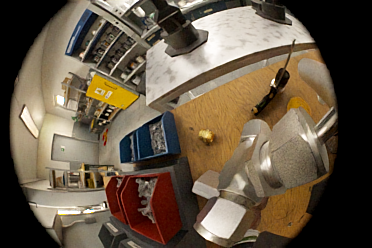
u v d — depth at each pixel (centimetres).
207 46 23.9
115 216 15.8
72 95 159.2
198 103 24.6
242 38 17.0
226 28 20.7
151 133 29.8
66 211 87.9
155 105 34.2
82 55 77.2
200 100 24.4
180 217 13.3
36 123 78.6
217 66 21.0
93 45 77.5
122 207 14.8
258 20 12.0
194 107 25.0
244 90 18.2
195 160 21.8
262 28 11.9
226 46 20.0
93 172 132.1
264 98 12.6
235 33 18.5
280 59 56.9
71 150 216.5
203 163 20.6
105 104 197.6
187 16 60.2
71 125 235.0
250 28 14.9
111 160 230.2
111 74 137.7
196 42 25.9
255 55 15.7
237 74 97.1
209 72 23.0
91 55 100.0
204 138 19.3
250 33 15.2
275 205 8.0
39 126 98.3
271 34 10.3
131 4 41.4
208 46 23.7
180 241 8.6
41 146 102.1
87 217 26.9
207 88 118.4
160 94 30.1
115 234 9.6
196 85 27.9
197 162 21.4
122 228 12.1
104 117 266.6
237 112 18.6
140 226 12.6
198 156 21.6
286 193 7.4
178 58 29.9
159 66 35.1
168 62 32.5
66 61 79.7
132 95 185.8
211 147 20.5
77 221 19.5
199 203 18.3
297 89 9.1
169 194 14.3
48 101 116.0
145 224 13.6
